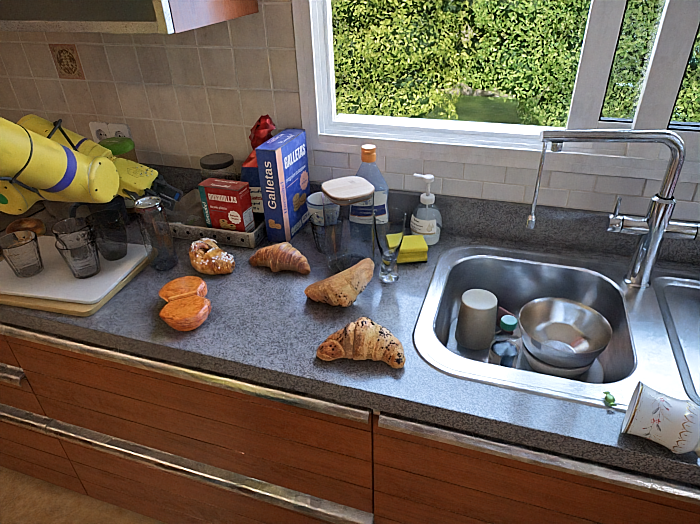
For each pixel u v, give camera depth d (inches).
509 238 49.91
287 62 48.55
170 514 55.81
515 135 48.39
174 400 43.41
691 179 42.49
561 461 31.69
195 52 51.08
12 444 59.66
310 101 49.72
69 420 51.70
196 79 52.65
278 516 48.25
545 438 30.87
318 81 50.09
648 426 28.29
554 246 48.90
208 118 54.67
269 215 49.74
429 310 40.85
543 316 43.85
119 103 57.44
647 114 41.42
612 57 41.27
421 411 33.13
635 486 30.58
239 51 49.52
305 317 40.74
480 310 43.88
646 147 42.73
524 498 35.58
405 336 38.38
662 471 29.29
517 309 49.19
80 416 50.47
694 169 42.02
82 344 42.49
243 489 46.35
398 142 49.03
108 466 54.45
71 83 58.08
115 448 50.47
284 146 46.99
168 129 57.12
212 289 44.53
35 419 53.76
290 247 46.51
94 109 59.04
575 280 45.90
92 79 56.86
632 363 35.88
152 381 42.95
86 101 58.75
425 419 33.41
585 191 46.03
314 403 36.45
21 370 49.89
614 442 29.76
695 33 37.65
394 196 51.54
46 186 37.59
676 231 39.43
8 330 44.79
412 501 40.05
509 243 49.65
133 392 44.86
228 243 50.93
